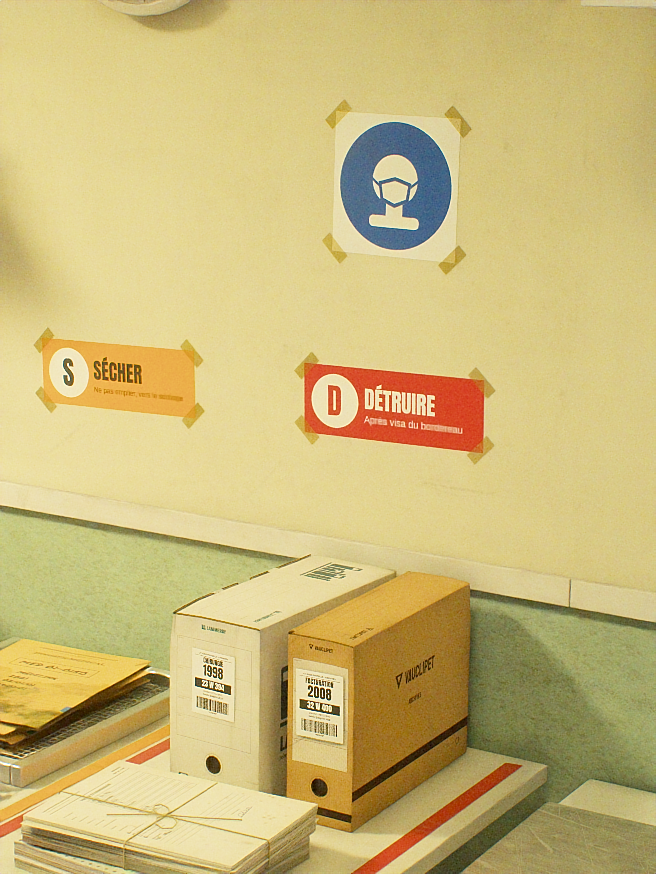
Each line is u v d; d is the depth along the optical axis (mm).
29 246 3155
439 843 2531
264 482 2997
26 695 2900
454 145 2732
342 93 2811
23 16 3082
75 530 3205
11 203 3158
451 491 2831
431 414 2825
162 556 3122
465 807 2647
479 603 2837
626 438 2676
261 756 2602
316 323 2900
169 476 3089
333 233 2857
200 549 3081
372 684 2558
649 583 2695
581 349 2687
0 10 3103
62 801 2465
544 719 2815
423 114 2750
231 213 2944
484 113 2702
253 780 2609
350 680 2516
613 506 2703
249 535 3009
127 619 3181
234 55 2894
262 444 2987
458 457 2815
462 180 2736
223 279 2972
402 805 2651
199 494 3065
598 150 2625
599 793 2728
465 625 2788
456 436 2810
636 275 2628
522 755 2844
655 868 2361
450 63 2715
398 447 2864
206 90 2929
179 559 3105
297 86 2847
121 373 3101
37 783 2707
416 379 2828
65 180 3094
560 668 2787
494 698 2852
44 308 3161
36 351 3184
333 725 2539
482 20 2679
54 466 3206
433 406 2821
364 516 2915
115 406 3119
